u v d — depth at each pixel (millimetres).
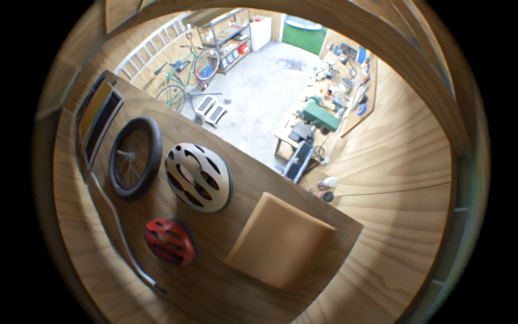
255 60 3103
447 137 134
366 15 111
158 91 2070
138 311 177
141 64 1387
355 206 565
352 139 1026
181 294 367
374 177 525
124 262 360
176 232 367
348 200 657
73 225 184
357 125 1034
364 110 883
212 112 2523
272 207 451
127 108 581
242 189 471
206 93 2874
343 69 1932
